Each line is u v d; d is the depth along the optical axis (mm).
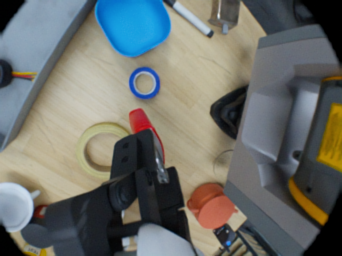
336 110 113
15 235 305
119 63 277
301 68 165
